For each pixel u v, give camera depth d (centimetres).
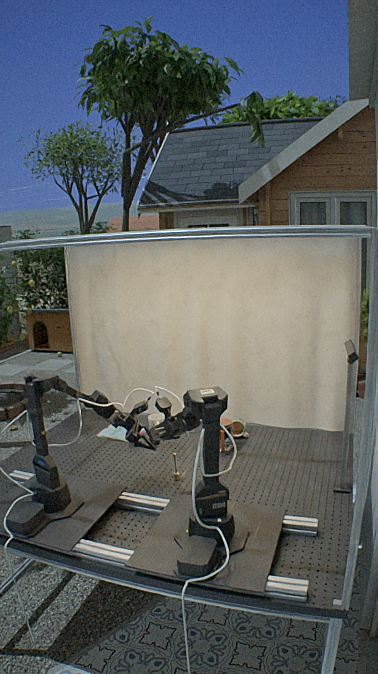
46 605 188.2
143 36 391.8
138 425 162.7
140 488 159.9
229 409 215.8
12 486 159.8
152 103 461.1
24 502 132.4
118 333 223.7
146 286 214.8
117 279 217.1
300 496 150.8
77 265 222.2
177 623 179.4
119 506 147.6
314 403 203.2
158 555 116.6
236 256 197.9
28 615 181.0
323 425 203.5
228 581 105.8
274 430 205.6
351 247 182.0
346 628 170.3
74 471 172.2
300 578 111.1
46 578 206.8
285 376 202.7
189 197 560.4
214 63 401.1
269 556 114.6
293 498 149.9
